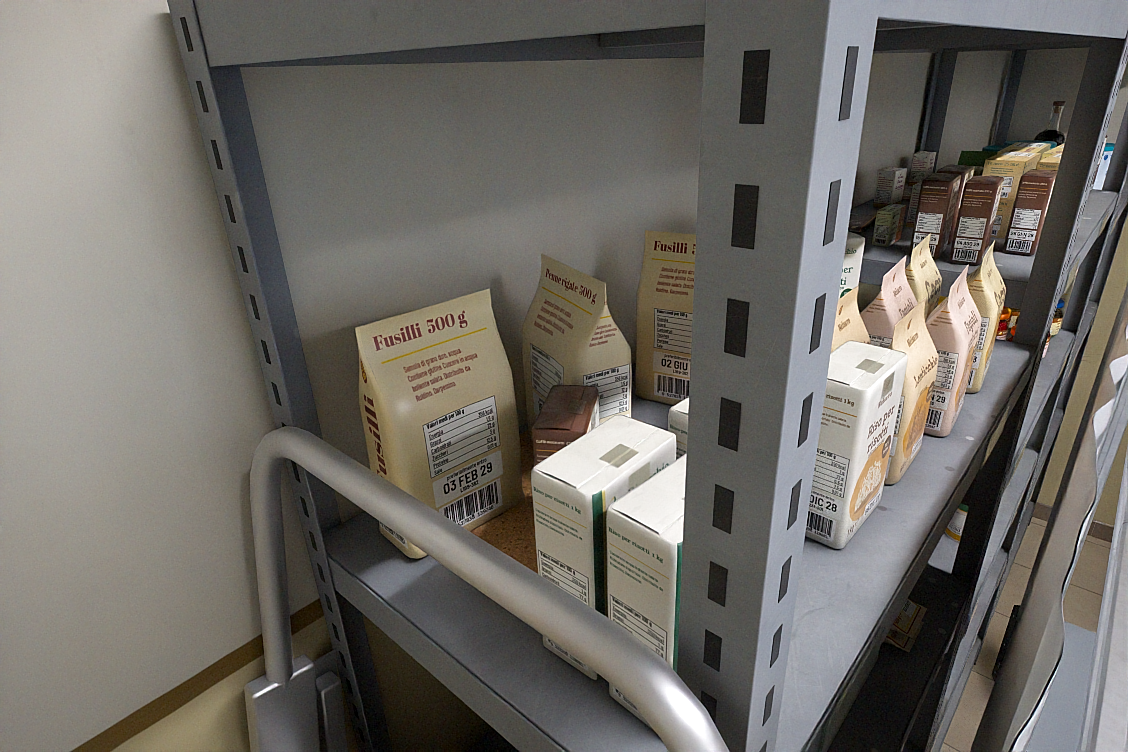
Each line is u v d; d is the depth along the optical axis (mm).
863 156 1506
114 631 523
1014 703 501
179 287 495
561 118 752
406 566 579
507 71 677
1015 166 1140
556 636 313
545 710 443
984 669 2144
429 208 647
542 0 235
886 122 1564
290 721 620
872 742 884
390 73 580
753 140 198
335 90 547
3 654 469
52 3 402
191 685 584
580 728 430
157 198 470
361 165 581
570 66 742
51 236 430
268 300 532
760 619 262
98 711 529
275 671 595
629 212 893
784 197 197
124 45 433
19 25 393
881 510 626
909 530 598
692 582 281
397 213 621
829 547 581
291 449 475
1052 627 322
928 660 1000
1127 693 273
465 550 359
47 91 410
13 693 480
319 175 555
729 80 197
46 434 455
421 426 538
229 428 551
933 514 618
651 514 377
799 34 179
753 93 193
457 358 566
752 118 195
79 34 415
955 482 663
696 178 998
